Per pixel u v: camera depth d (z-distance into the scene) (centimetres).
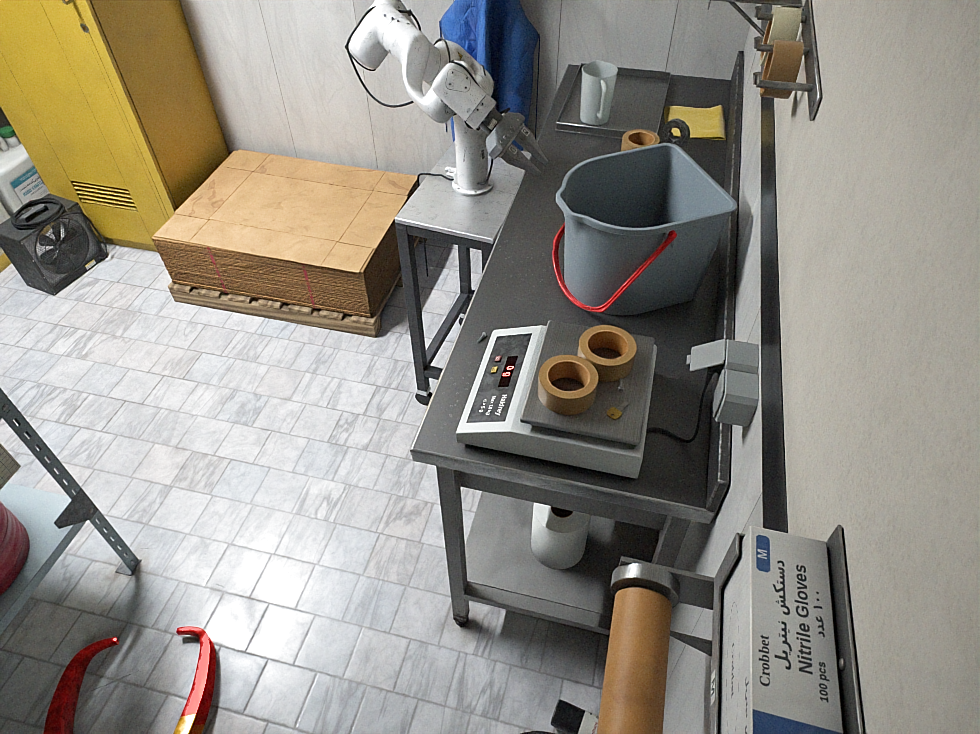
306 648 202.4
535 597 189.3
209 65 303.1
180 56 290.3
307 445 251.5
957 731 42.0
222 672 198.2
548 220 191.6
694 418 144.2
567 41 257.8
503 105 267.7
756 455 106.2
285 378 273.6
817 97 108.2
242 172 312.9
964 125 56.1
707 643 107.4
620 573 107.1
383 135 306.0
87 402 266.0
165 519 231.5
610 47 255.6
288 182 307.4
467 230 197.2
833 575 64.5
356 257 271.5
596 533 202.2
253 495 237.4
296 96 303.0
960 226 53.3
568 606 187.5
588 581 192.2
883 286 66.7
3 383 272.8
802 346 91.7
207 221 288.0
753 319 129.2
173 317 297.7
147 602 212.3
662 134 222.3
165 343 287.1
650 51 253.2
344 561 220.6
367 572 218.0
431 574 217.4
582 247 155.5
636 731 91.8
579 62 262.2
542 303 168.6
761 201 144.7
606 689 97.6
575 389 134.6
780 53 121.8
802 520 78.2
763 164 151.7
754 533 67.4
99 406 264.6
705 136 219.9
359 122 304.3
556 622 206.9
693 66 253.3
